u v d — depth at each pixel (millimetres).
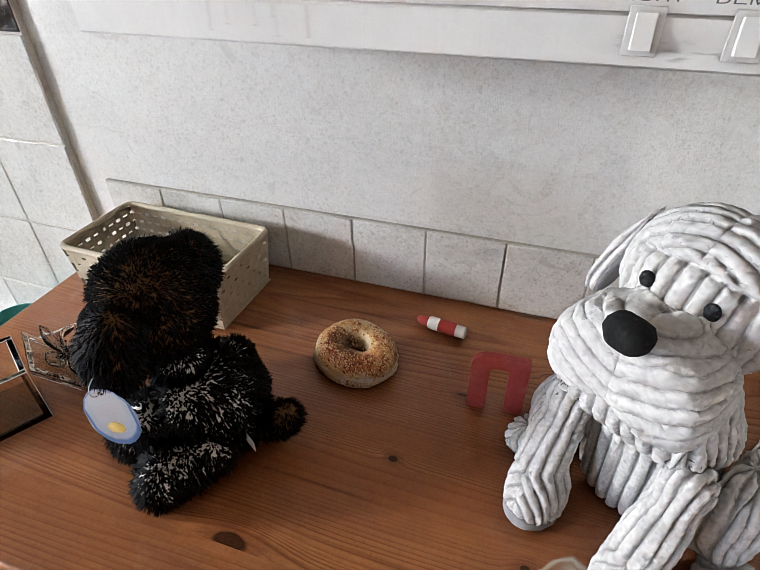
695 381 259
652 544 351
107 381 373
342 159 631
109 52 650
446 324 626
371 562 417
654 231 308
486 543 429
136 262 388
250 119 640
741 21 310
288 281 729
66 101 719
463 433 518
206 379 446
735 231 281
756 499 356
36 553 426
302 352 614
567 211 577
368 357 561
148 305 381
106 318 362
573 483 472
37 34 670
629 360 276
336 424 528
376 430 522
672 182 524
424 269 679
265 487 472
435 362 598
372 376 553
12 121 760
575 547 425
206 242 486
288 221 703
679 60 333
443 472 482
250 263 666
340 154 628
